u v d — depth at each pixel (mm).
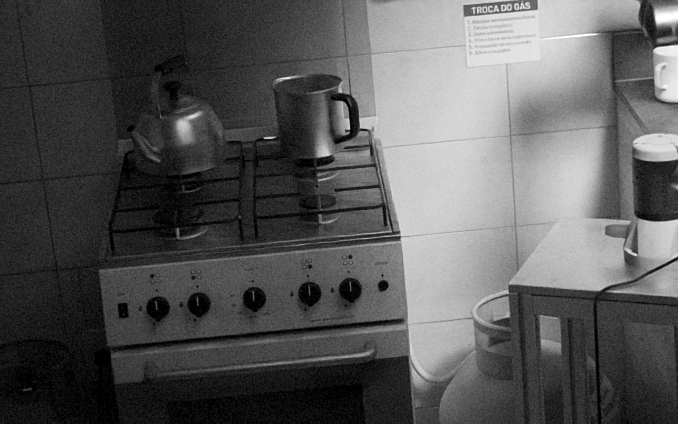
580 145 3691
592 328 3833
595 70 3638
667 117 3377
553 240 3123
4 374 3586
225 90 3613
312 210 3145
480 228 3742
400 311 3082
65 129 3623
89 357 3787
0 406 3508
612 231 3016
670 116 3382
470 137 3673
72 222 3691
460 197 3716
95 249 3714
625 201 3662
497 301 3595
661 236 2943
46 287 3736
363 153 3501
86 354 3785
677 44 2911
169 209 3191
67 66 3579
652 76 3626
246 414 3446
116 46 3570
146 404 3103
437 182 3703
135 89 3602
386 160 3681
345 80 3618
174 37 3570
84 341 3774
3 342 3565
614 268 2979
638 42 3600
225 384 3098
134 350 3085
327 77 3394
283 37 3581
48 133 3624
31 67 3575
